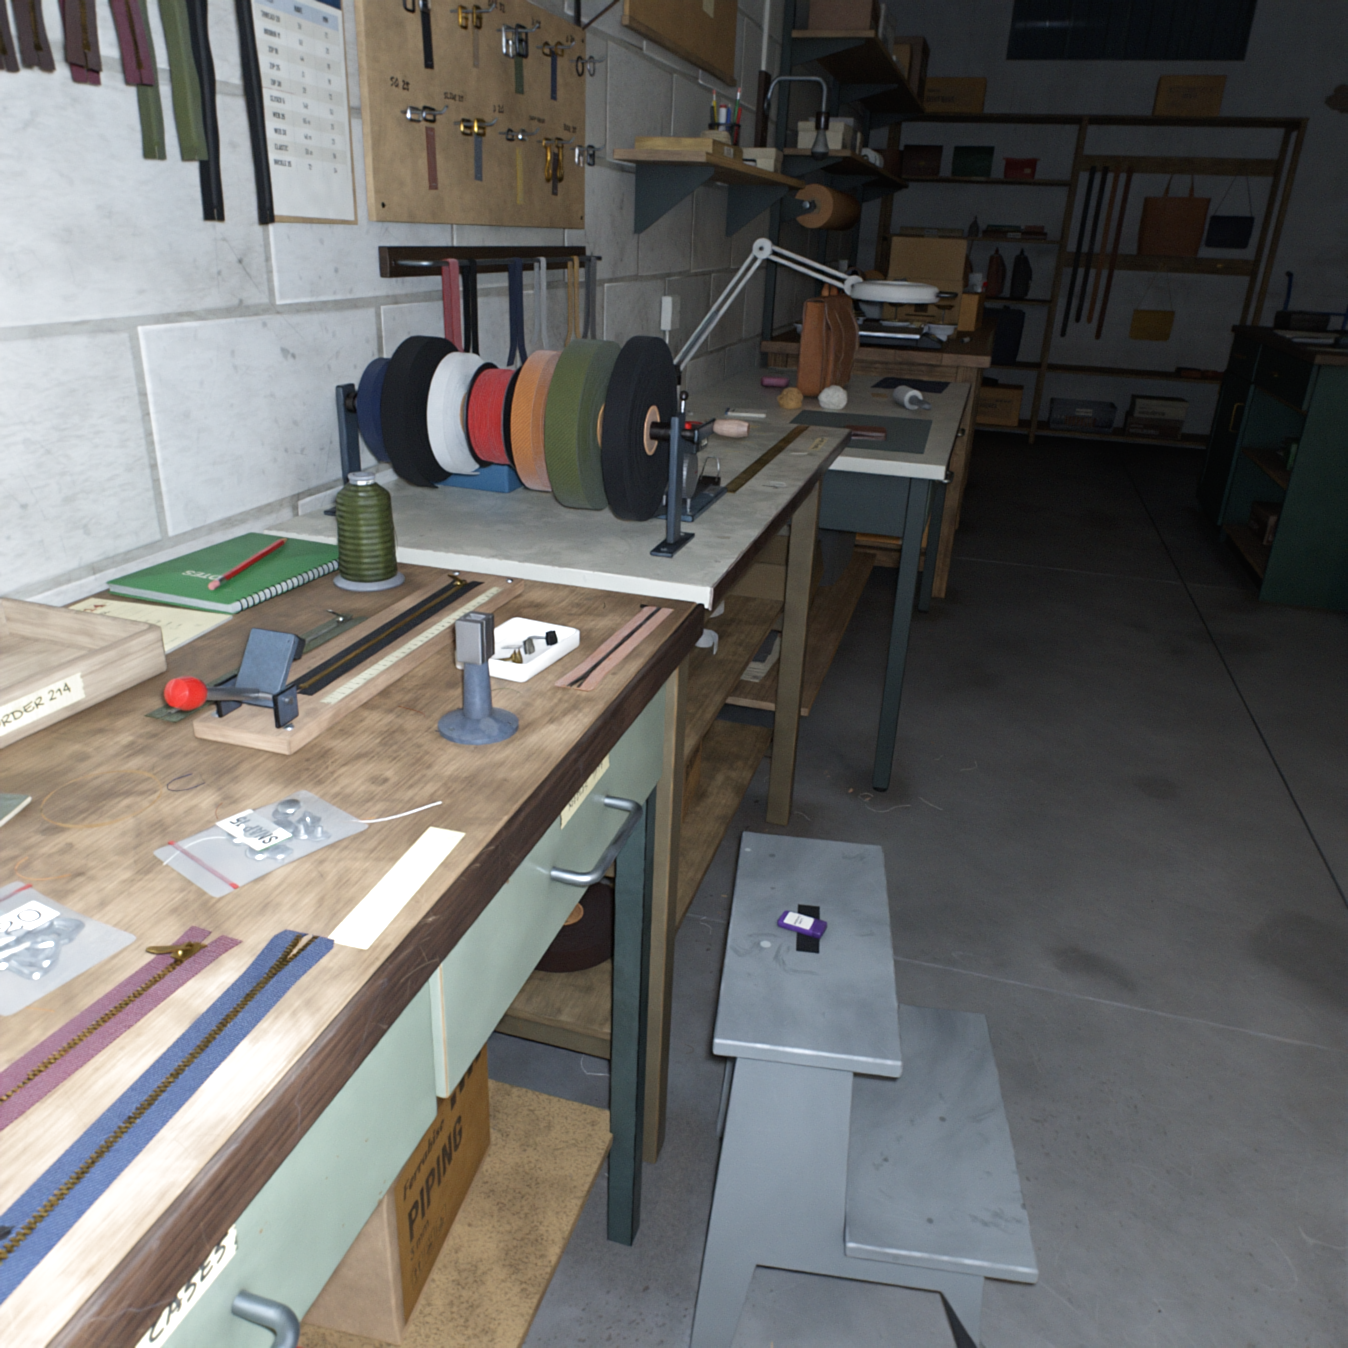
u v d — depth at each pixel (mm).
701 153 2122
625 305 2387
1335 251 6632
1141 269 6945
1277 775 2724
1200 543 4875
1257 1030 1823
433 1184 1096
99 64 771
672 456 1215
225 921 565
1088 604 3971
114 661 812
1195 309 6962
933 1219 1150
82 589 1029
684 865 1834
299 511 1343
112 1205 401
